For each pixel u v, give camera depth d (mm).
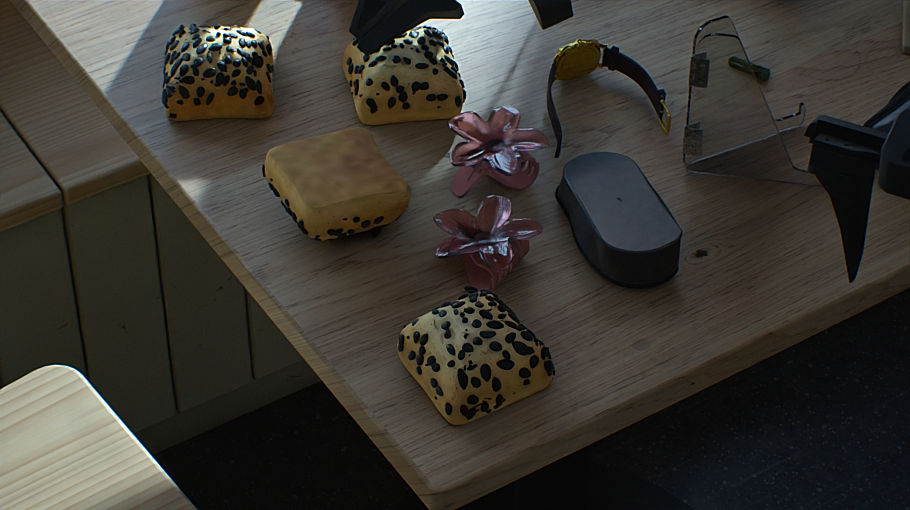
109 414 1832
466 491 1400
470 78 1700
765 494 2360
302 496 2360
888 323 2557
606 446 2414
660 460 2398
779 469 2387
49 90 2160
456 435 1421
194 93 1645
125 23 1755
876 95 1685
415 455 1408
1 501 1759
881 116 1617
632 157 1630
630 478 2367
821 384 2483
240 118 1664
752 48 1730
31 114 2131
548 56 1721
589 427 1434
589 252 1532
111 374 2259
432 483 1390
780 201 1592
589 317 1503
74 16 1763
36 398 1845
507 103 1677
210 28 1675
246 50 1656
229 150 1636
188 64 1645
